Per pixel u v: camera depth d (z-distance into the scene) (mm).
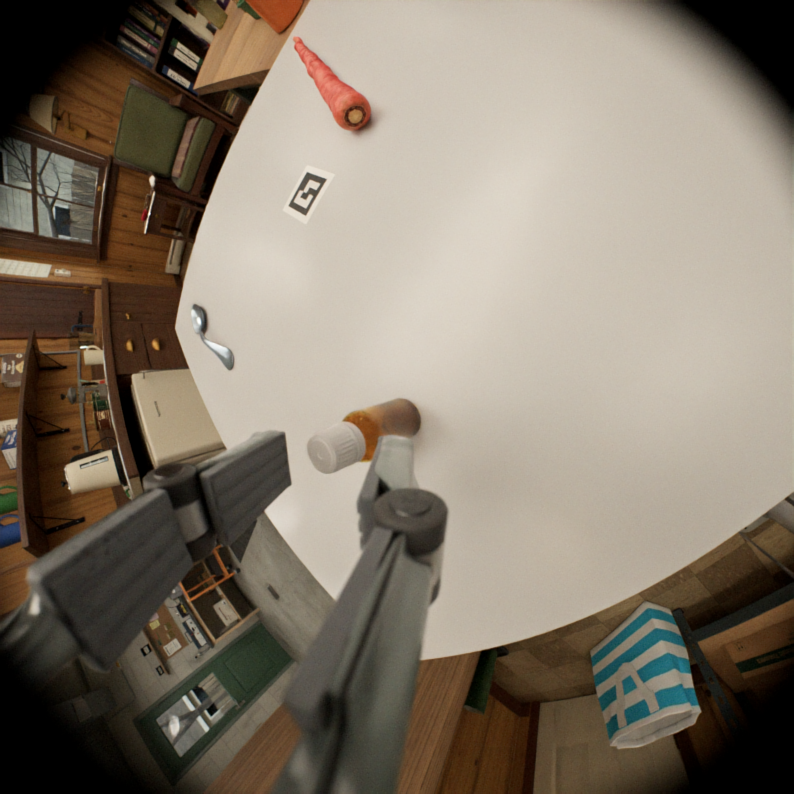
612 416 111
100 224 1280
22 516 370
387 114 137
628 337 101
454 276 140
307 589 1775
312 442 105
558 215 106
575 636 794
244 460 69
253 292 238
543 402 128
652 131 69
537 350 126
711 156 59
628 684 476
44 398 706
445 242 139
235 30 272
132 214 1479
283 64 181
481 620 166
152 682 1495
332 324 189
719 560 499
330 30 142
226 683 1964
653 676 419
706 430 85
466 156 121
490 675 833
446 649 189
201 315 294
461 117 115
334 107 126
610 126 79
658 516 100
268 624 2754
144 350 876
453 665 455
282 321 218
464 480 157
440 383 155
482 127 111
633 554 108
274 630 2695
